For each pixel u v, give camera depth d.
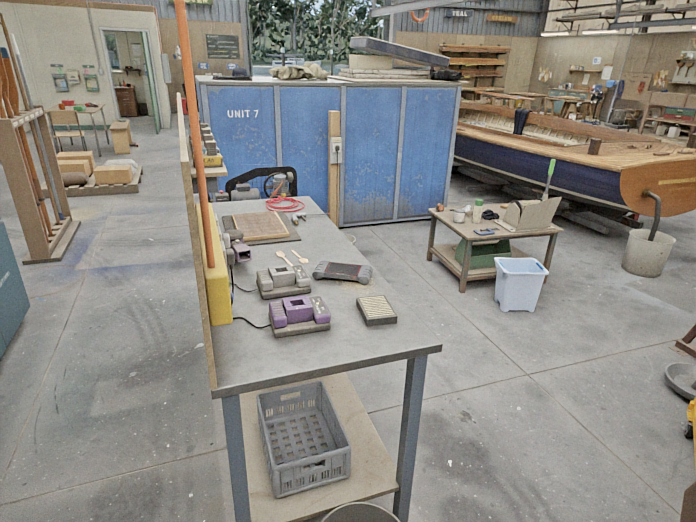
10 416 2.300
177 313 3.222
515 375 2.697
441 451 2.163
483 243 4.193
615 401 2.520
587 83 14.300
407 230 4.887
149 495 1.913
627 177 3.914
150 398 2.436
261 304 1.622
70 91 9.701
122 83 12.324
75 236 4.468
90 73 9.689
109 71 9.773
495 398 2.510
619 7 11.998
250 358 1.336
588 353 2.923
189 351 2.821
